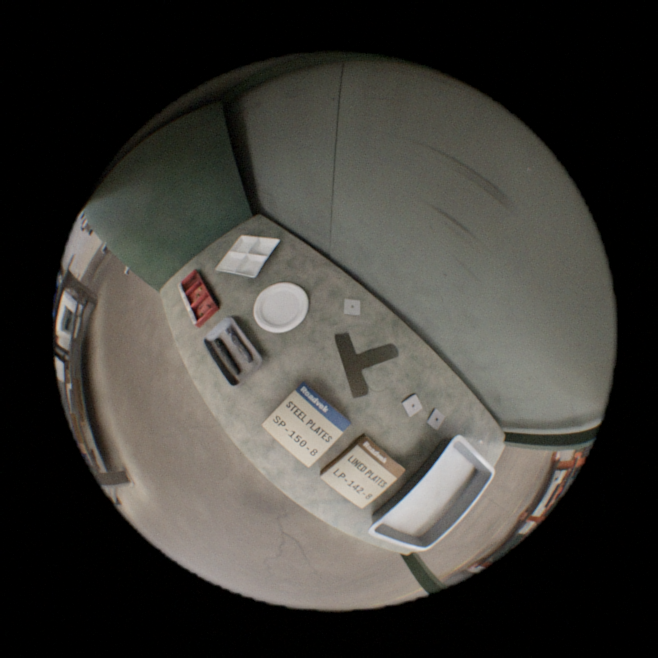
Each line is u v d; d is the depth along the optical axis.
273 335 0.470
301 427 0.360
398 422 0.405
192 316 0.441
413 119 0.110
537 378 0.228
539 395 0.231
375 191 0.298
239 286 0.521
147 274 0.404
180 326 0.455
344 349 0.465
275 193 0.544
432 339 0.527
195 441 0.466
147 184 0.172
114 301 0.644
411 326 0.574
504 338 0.285
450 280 0.330
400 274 0.446
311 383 0.431
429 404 0.425
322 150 0.272
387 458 0.340
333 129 0.204
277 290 0.517
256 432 0.373
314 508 0.302
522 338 0.238
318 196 0.424
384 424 0.402
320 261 0.573
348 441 0.383
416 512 0.290
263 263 0.526
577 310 0.083
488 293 0.266
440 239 0.280
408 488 0.305
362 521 0.286
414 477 0.330
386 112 0.120
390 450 0.376
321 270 0.558
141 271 0.370
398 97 0.077
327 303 0.515
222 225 0.574
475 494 0.257
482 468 0.307
